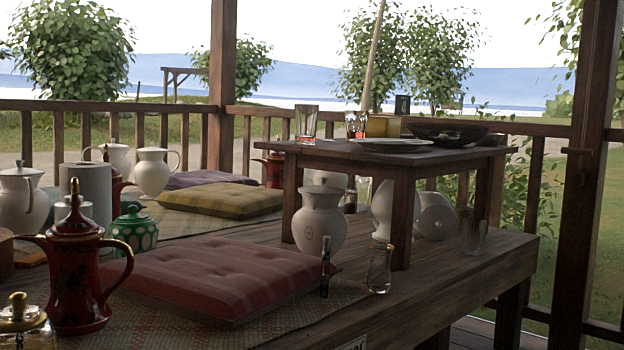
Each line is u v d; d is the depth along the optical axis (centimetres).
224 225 184.5
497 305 197.4
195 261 119.8
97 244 97.9
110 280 114.9
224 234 174.6
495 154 172.7
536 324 223.2
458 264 152.3
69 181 139.4
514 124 199.4
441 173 156.6
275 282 112.0
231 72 295.4
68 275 96.3
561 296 191.6
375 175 146.7
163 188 227.5
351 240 173.4
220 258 123.0
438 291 135.5
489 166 184.3
